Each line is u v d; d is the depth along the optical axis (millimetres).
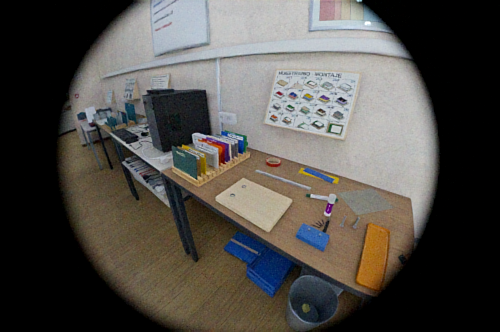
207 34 1108
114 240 1460
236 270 1283
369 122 738
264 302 1064
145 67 1764
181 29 1251
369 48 602
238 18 942
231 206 668
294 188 812
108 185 2264
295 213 665
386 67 616
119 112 1775
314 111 803
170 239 1529
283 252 519
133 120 1899
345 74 714
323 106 778
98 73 3413
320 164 968
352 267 452
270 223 591
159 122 1064
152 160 1072
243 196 722
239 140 1066
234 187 780
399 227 566
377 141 742
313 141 946
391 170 741
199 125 1328
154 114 1051
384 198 726
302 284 981
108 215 1747
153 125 1114
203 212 1863
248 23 918
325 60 759
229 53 1031
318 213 662
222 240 1541
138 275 1187
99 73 3367
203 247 1469
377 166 778
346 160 867
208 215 1824
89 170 2626
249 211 643
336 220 625
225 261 1353
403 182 720
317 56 773
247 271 1193
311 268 467
